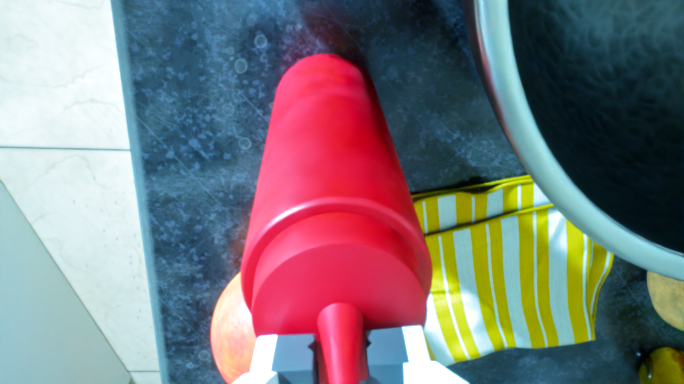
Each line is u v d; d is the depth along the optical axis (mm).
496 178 331
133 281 1351
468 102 309
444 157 323
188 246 341
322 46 292
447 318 367
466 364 394
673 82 287
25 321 1165
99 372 1353
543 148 182
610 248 200
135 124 306
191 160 317
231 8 282
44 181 1226
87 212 1264
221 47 290
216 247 343
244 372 291
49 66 1119
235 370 293
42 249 1284
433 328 370
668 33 287
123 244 1305
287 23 286
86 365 1314
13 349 1111
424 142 319
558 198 190
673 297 328
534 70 264
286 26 287
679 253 206
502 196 329
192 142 312
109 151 1203
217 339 300
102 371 1366
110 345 1433
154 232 336
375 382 134
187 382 389
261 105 305
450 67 300
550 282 358
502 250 345
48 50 1105
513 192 330
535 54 266
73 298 1340
